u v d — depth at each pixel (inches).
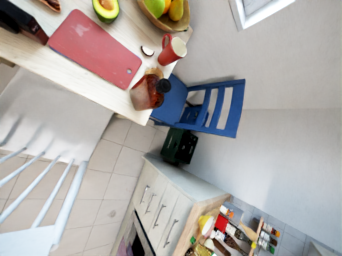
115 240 39.79
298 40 14.17
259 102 33.68
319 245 15.59
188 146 56.10
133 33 12.35
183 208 21.47
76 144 17.35
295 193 21.63
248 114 39.90
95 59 9.95
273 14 12.83
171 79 30.81
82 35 8.76
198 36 21.20
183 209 21.35
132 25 12.06
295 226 19.26
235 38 18.53
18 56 6.39
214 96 43.12
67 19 7.77
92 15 9.13
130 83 13.25
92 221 33.27
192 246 18.66
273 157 28.37
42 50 7.25
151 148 48.98
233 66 25.25
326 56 14.14
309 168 21.45
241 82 22.48
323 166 19.75
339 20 10.37
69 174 28.15
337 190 16.97
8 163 19.20
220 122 49.09
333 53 13.38
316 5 10.24
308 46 14.20
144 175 38.63
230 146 40.91
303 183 21.26
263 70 22.29
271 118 32.74
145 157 45.41
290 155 25.35
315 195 19.01
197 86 32.45
